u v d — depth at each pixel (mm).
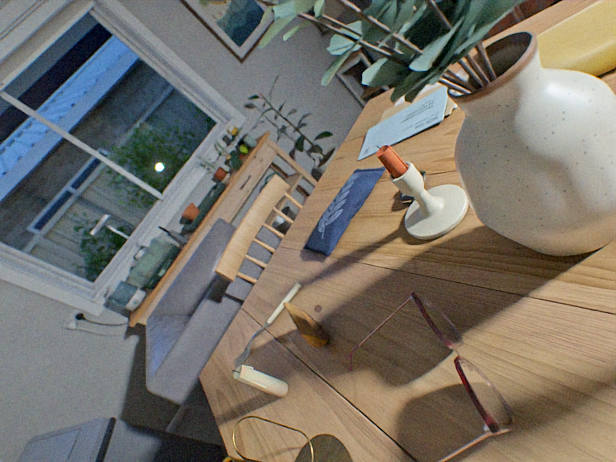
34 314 1697
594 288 241
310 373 420
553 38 442
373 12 166
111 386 1910
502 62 211
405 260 412
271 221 2091
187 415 2115
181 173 2155
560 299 253
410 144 577
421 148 541
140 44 1972
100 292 1835
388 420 301
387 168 367
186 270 1563
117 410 1935
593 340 224
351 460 303
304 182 2592
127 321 1938
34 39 1678
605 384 207
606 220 210
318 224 613
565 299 251
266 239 1118
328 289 503
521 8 1560
